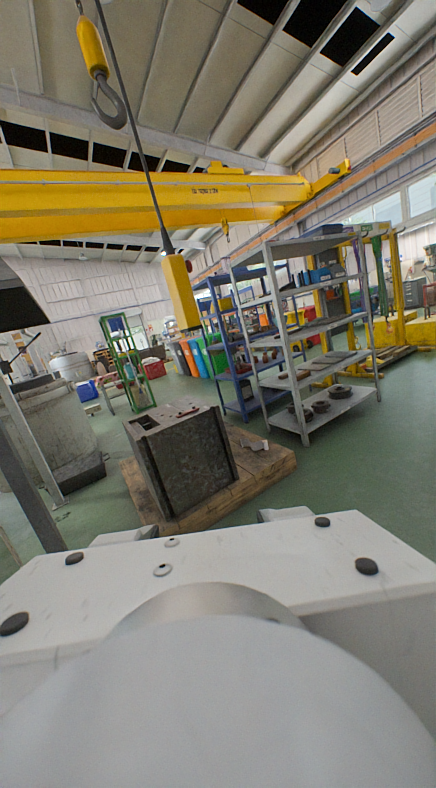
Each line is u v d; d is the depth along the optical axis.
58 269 17.666
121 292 19.713
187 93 7.090
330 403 2.491
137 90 6.854
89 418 4.990
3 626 0.066
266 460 1.822
